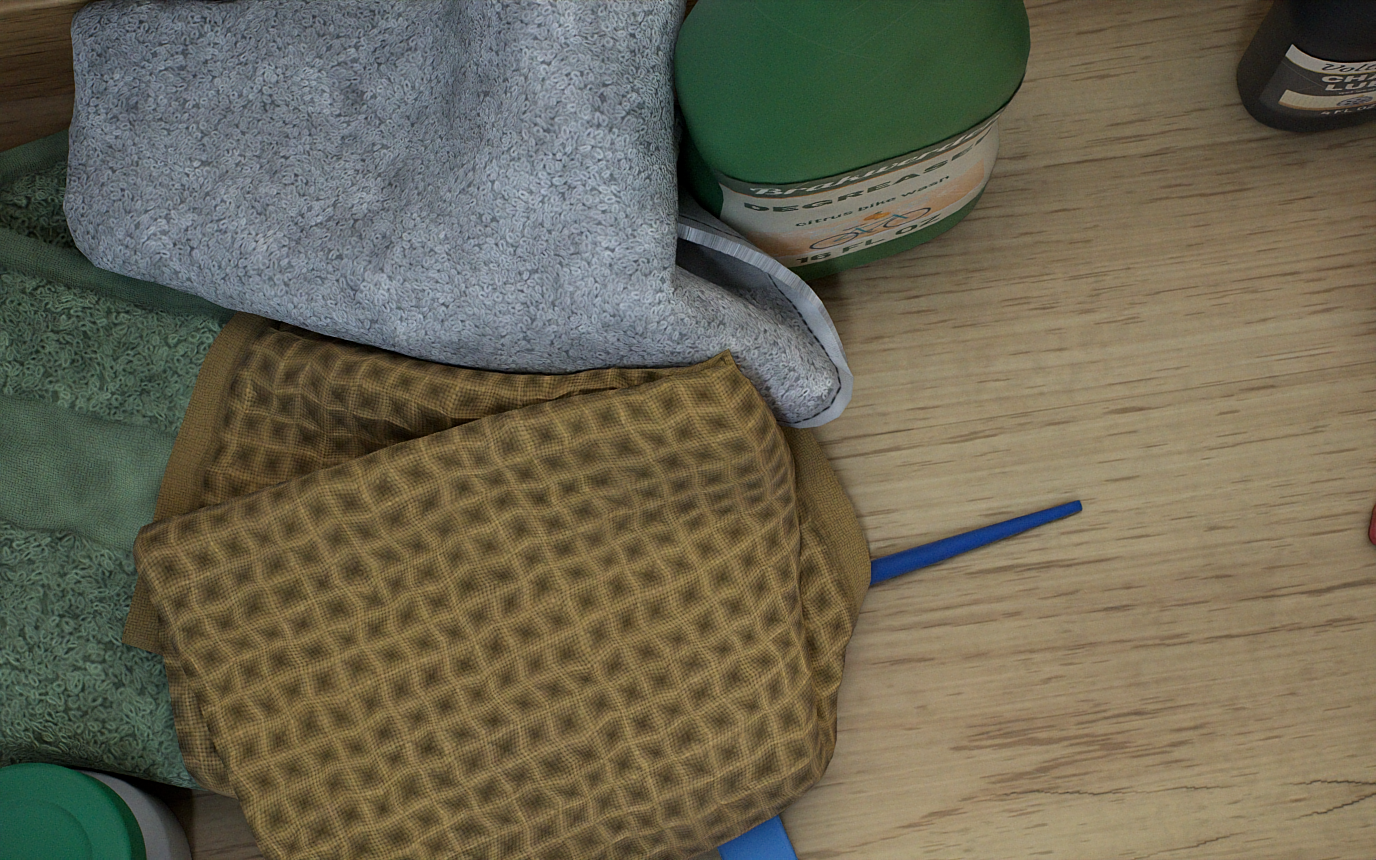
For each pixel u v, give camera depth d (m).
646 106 0.550
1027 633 0.625
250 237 0.584
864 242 0.620
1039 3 0.665
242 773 0.568
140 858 0.560
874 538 0.631
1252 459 0.635
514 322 0.564
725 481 0.571
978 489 0.634
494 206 0.555
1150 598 0.627
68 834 0.552
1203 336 0.643
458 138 0.569
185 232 0.589
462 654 0.573
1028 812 0.614
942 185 0.602
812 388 0.587
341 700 0.571
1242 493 0.633
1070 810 0.614
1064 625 0.625
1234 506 0.632
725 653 0.580
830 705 0.611
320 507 0.564
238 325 0.605
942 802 0.615
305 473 0.593
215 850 0.613
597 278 0.555
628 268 0.552
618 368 0.571
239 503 0.567
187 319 0.611
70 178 0.601
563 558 0.576
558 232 0.552
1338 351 0.642
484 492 0.567
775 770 0.584
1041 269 0.647
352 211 0.582
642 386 0.562
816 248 0.613
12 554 0.587
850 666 0.623
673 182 0.560
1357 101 0.632
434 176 0.574
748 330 0.573
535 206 0.551
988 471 0.635
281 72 0.597
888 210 0.603
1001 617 0.626
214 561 0.564
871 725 0.619
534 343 0.568
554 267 0.556
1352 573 0.628
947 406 0.639
